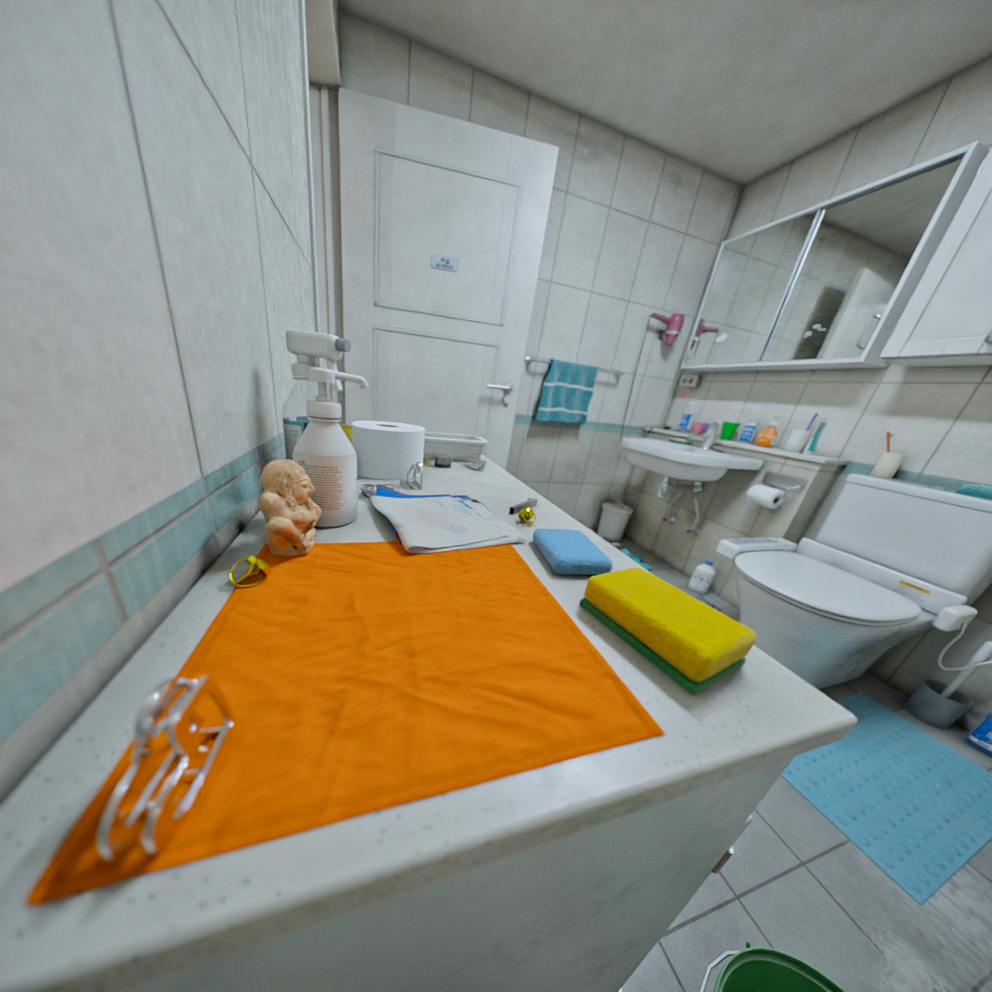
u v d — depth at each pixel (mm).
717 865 306
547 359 1903
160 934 103
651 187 1701
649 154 1640
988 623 1088
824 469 1402
